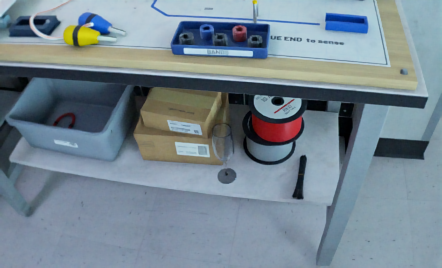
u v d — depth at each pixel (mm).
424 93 559
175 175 1173
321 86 572
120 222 1288
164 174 1175
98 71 607
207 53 589
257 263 1188
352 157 745
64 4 729
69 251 1197
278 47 609
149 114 1095
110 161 1209
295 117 1069
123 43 624
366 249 1211
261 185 1146
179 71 599
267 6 697
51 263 1159
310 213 1316
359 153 734
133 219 1299
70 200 1345
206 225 1287
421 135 1386
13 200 1179
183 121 1079
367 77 559
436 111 1288
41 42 636
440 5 1002
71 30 602
